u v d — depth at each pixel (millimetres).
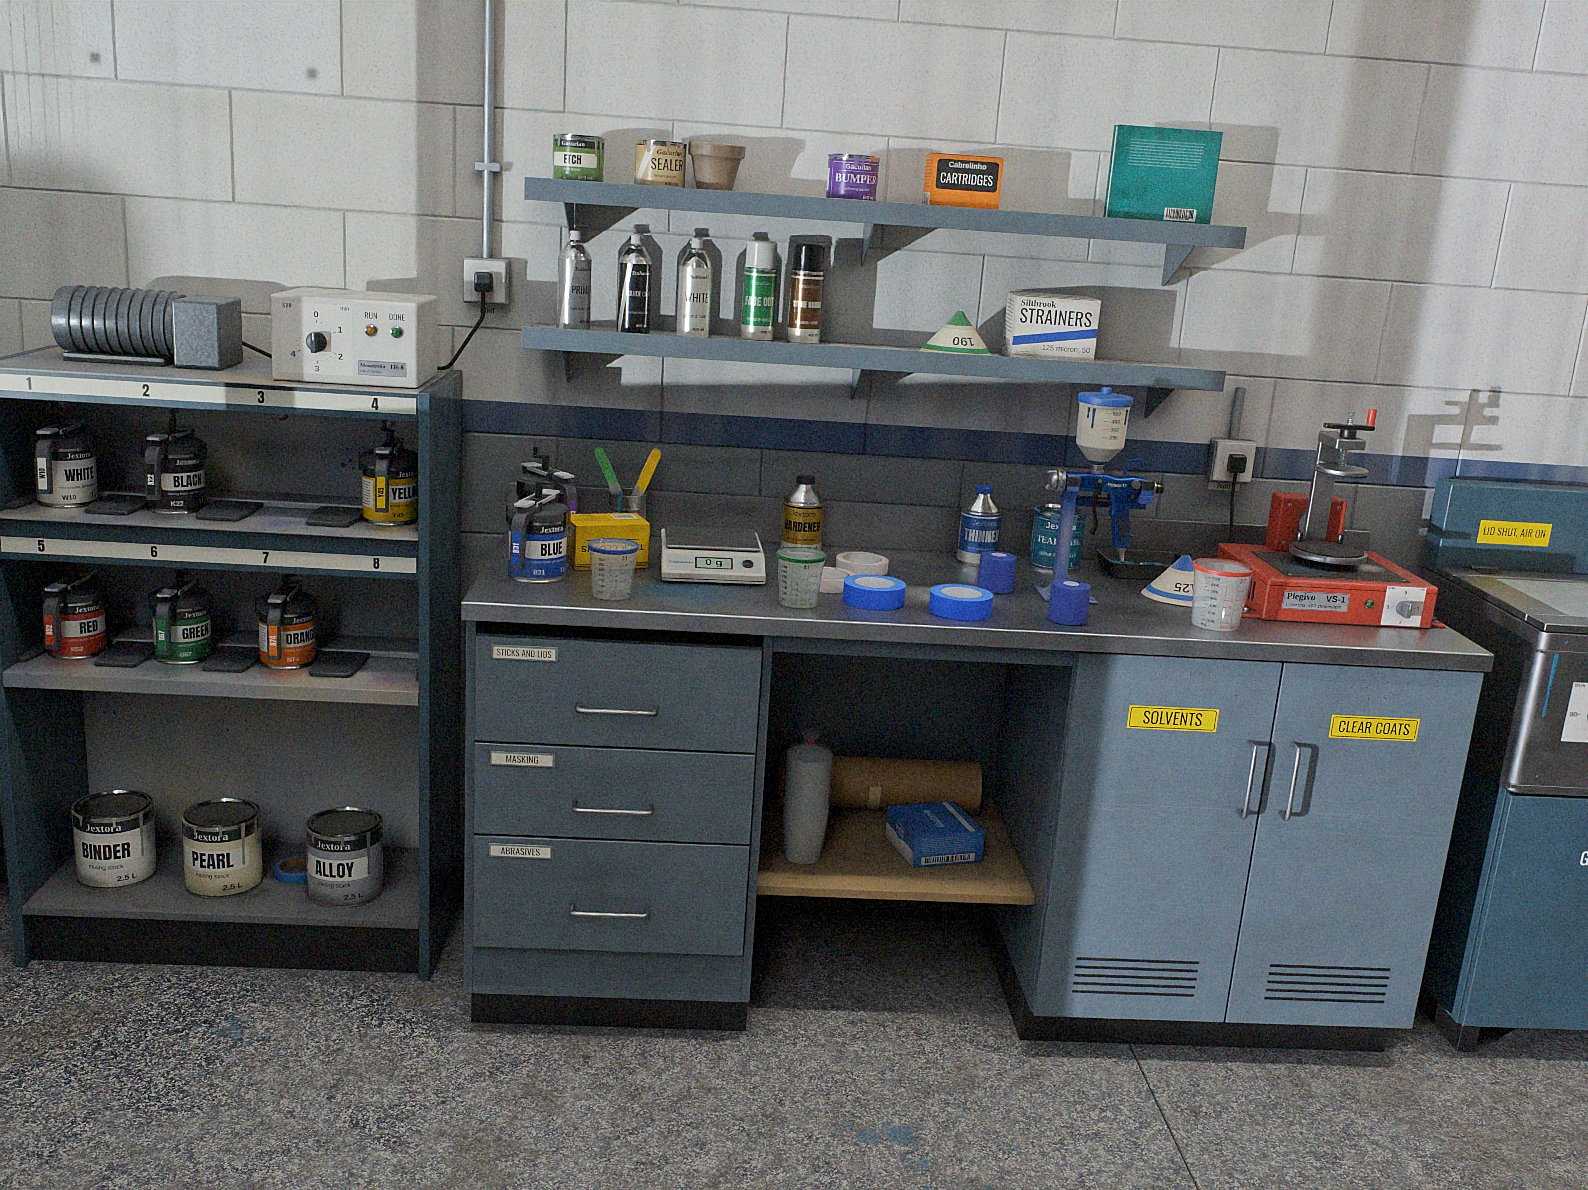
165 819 3292
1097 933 2842
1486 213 3088
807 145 2984
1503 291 3135
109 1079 2659
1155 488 2850
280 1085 2676
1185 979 2877
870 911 3451
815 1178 2525
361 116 2927
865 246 2967
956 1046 2951
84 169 2928
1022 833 3056
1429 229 3091
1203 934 2854
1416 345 3157
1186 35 2962
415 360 2743
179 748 3248
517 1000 2907
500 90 2927
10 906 3233
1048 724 2880
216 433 3066
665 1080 2772
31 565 2929
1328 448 2961
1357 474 2856
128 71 2884
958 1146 2638
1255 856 2814
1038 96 2980
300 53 2890
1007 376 2908
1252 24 2963
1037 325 2933
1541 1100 2906
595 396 3100
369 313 2714
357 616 3187
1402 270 3112
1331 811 2796
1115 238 2846
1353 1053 3025
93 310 2783
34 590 2948
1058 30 2948
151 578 3142
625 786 2711
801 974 3181
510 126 2946
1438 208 3080
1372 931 2870
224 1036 2813
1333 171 3050
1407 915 2865
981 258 3062
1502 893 2916
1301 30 2971
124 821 3028
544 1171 2495
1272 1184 2594
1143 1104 2801
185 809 3080
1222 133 2885
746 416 3127
